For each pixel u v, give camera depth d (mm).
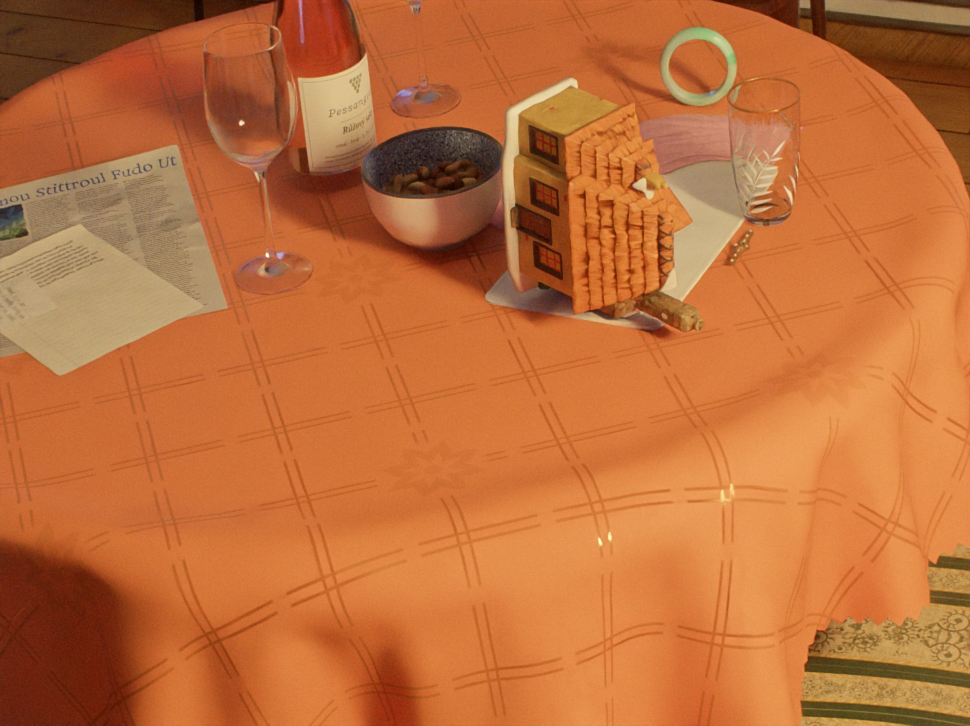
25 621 2311
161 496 2280
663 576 2220
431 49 2923
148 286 2567
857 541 2358
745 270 2485
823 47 2822
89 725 2342
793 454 2257
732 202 2584
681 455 2236
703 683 2265
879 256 2479
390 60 2911
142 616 2208
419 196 2503
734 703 2263
